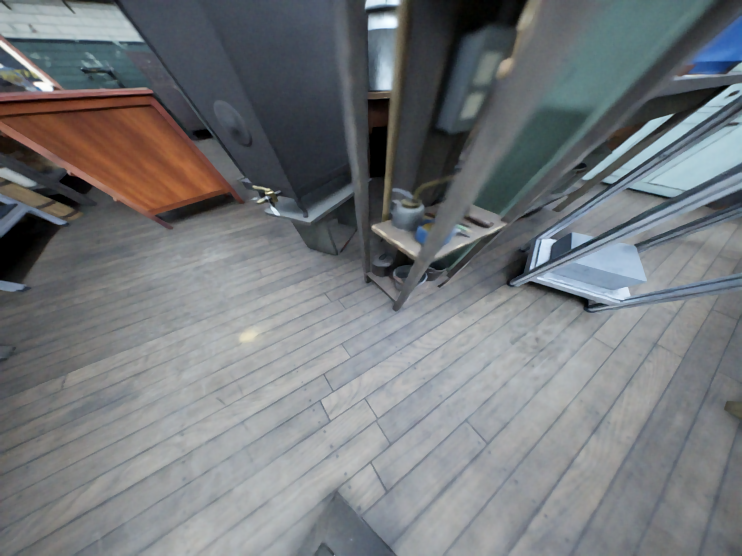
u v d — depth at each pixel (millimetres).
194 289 901
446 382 609
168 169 1078
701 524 410
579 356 657
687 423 527
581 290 705
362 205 420
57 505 446
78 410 575
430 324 752
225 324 769
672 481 454
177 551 399
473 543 399
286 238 1176
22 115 704
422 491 450
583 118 325
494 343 694
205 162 1171
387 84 721
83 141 828
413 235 406
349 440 516
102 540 410
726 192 346
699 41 178
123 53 2482
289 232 1222
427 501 439
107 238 1213
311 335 729
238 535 411
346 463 485
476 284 890
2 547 406
